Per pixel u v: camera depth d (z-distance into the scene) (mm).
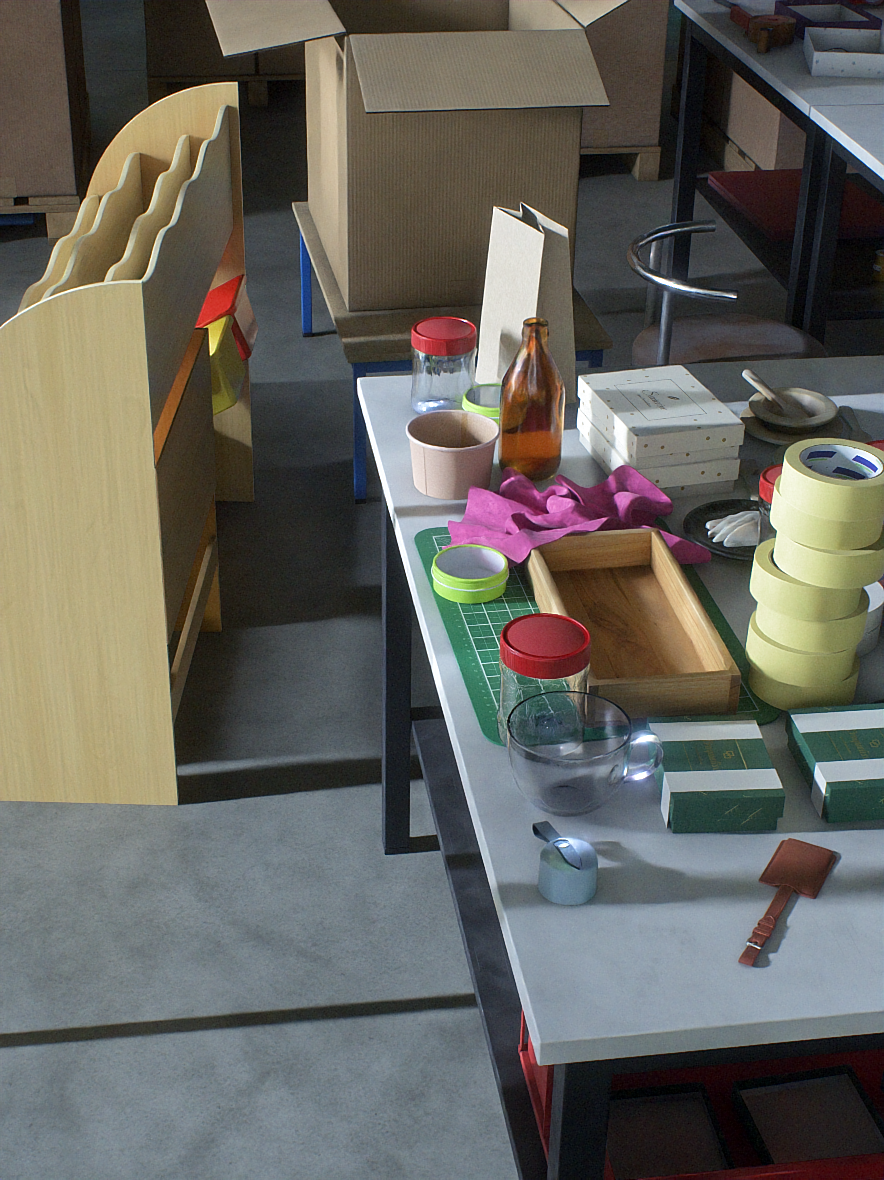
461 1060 2441
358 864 2802
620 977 1443
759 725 1760
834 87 3923
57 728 2855
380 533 3754
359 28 4296
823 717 1701
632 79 5759
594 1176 1504
